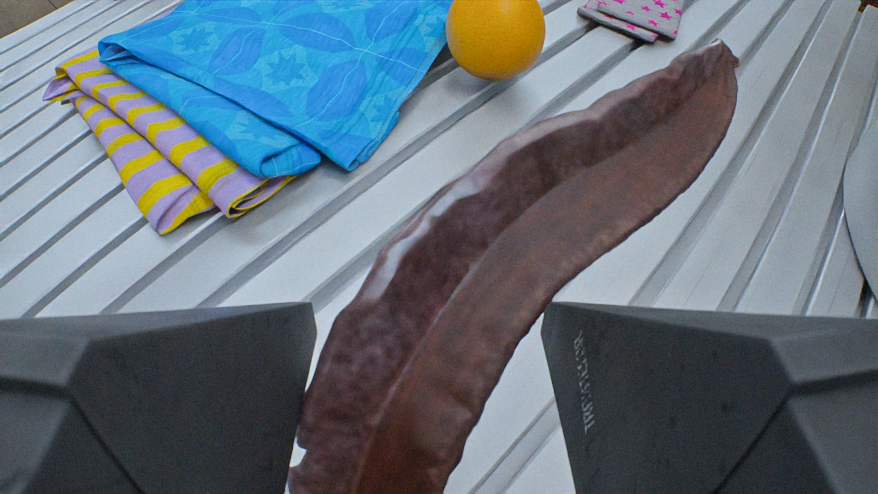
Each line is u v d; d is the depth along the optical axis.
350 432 0.112
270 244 0.258
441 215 0.115
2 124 0.321
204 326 0.062
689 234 0.281
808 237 0.266
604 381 0.082
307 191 0.278
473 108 0.333
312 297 0.243
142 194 0.253
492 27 0.278
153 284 0.242
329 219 0.267
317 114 0.295
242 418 0.074
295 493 0.107
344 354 0.110
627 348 0.073
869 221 0.244
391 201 0.274
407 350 0.117
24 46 0.388
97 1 0.437
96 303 0.234
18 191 0.279
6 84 0.354
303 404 0.108
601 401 0.083
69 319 0.053
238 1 0.353
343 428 0.111
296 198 0.275
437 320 0.120
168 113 0.277
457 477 0.195
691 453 0.051
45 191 0.279
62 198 0.275
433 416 0.112
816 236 0.267
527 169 0.124
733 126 0.320
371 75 0.313
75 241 0.257
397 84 0.311
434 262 0.117
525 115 0.316
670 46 0.372
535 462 0.199
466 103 0.323
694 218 0.287
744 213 0.275
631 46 0.381
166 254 0.254
